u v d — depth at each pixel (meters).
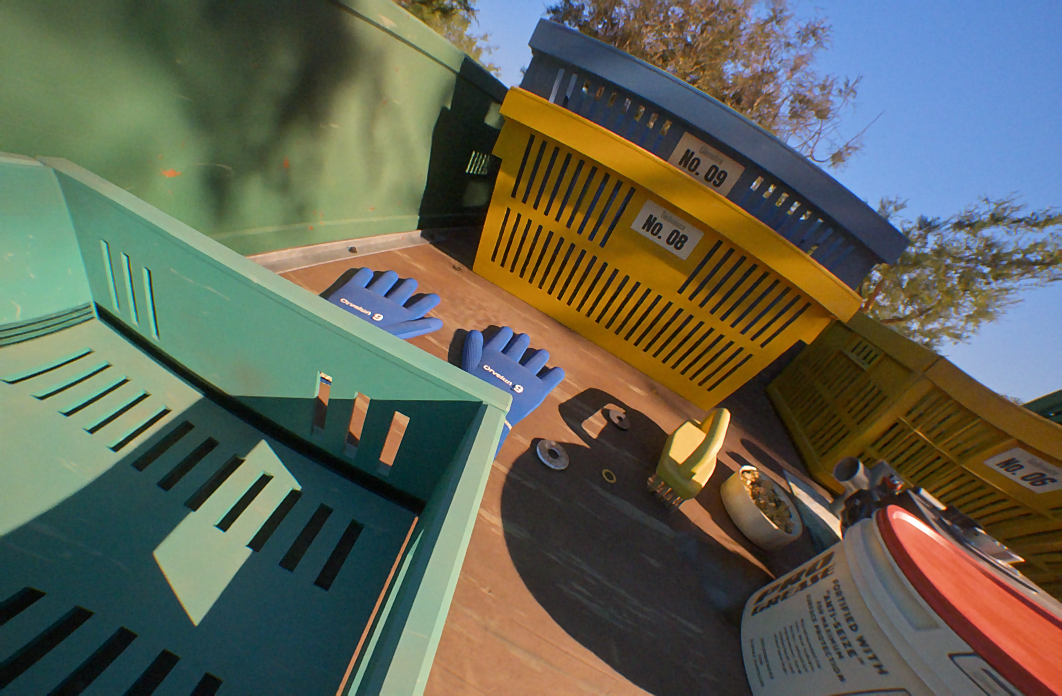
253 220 0.317
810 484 0.517
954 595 0.144
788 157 0.343
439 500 0.111
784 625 0.196
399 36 0.322
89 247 0.151
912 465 0.447
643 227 0.453
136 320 0.176
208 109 0.214
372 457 0.180
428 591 0.077
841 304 0.384
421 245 0.578
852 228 0.345
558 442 0.330
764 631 0.208
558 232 0.500
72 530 0.105
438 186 0.590
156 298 0.158
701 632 0.219
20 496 0.105
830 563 0.201
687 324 0.495
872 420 0.461
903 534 0.181
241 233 0.310
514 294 0.576
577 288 0.753
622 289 0.506
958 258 5.321
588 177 0.458
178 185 0.228
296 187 0.341
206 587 0.117
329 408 0.168
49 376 0.140
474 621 0.174
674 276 0.469
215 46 0.189
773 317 0.449
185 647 0.098
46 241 0.138
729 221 0.396
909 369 0.435
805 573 0.218
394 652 0.063
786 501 0.365
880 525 0.181
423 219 0.605
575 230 0.489
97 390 0.150
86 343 0.163
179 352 0.175
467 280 0.543
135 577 0.105
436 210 0.633
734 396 0.689
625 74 0.367
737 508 0.338
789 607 0.204
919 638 0.129
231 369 0.171
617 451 0.359
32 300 0.142
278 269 0.344
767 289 0.436
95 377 0.153
